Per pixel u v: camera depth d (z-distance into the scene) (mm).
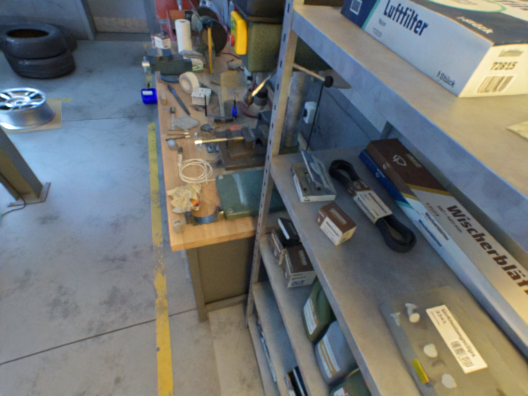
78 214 2093
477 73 290
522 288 499
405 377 432
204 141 930
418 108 277
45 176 2313
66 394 1378
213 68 2039
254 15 648
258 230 991
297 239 933
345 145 1128
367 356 445
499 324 507
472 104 298
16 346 1492
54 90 3216
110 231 2023
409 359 450
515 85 316
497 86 310
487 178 222
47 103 3018
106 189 2290
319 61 795
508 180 210
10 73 3347
